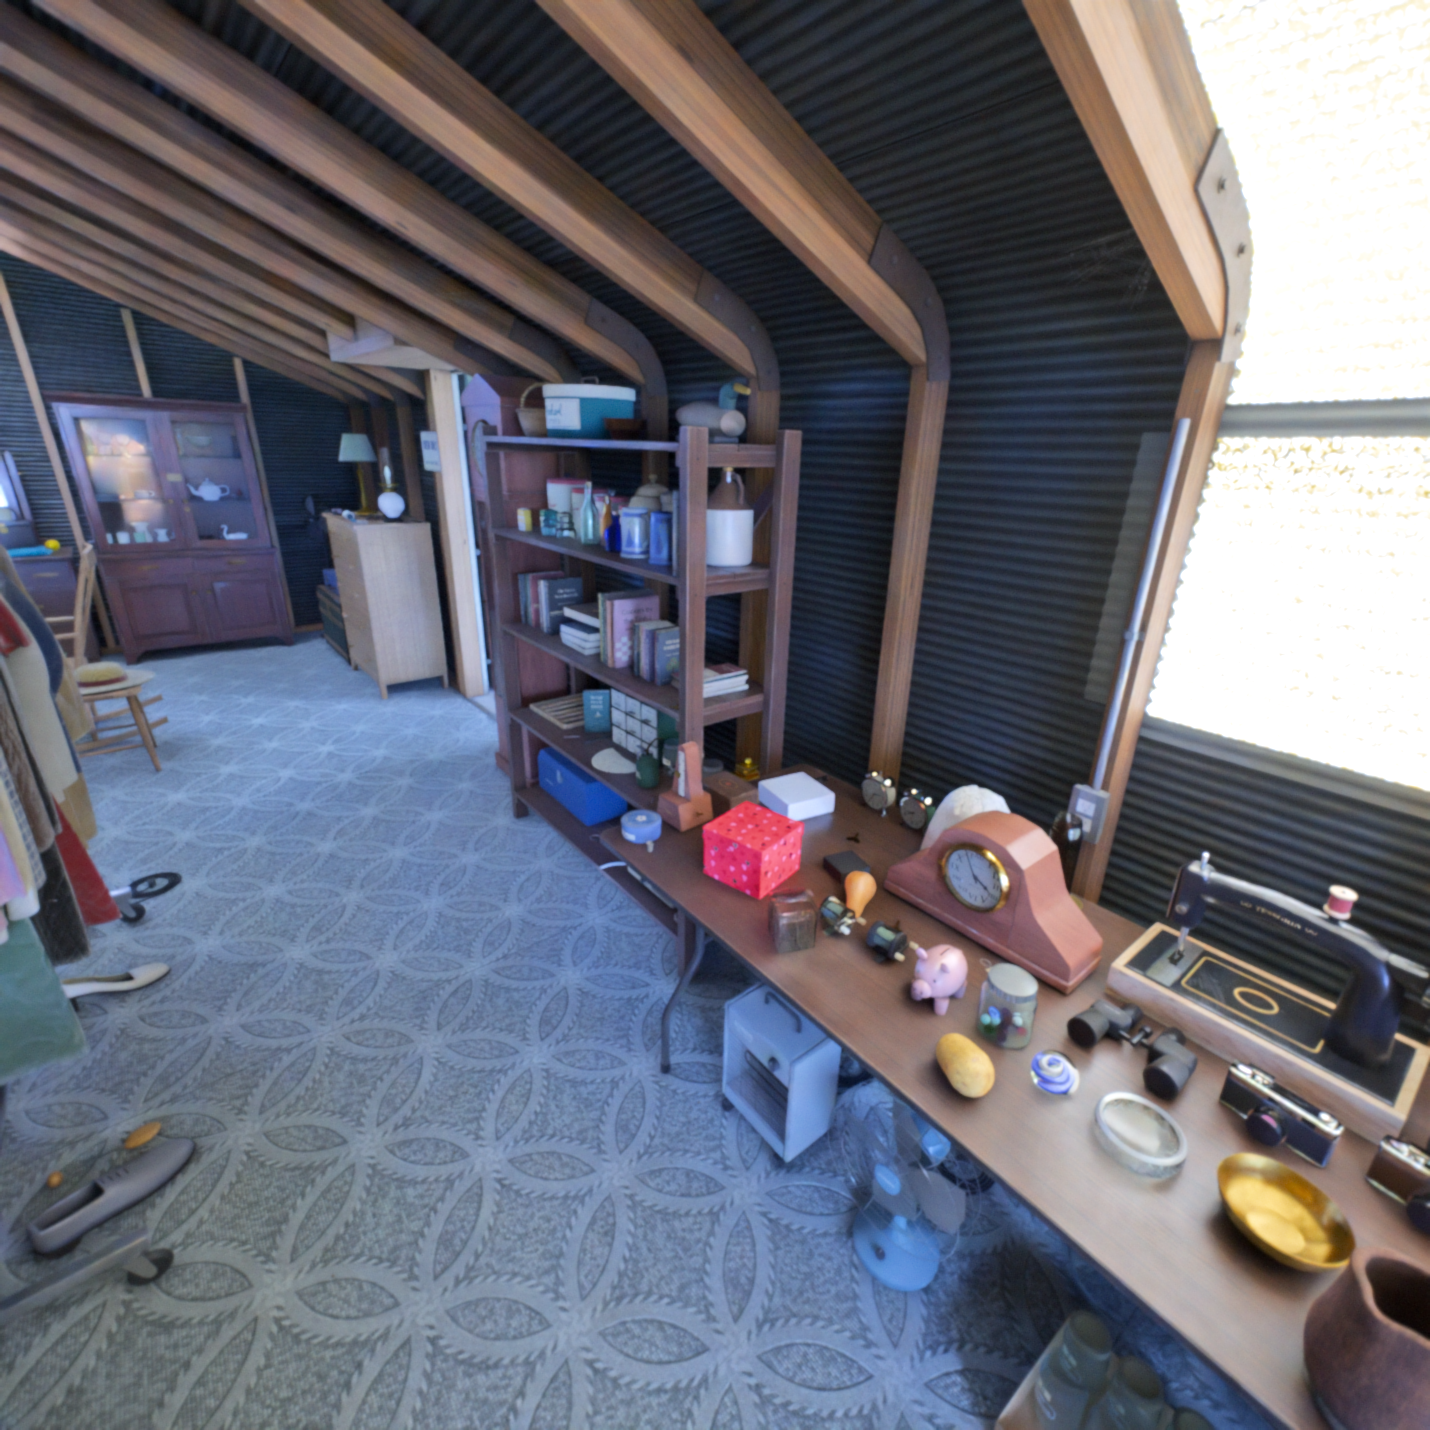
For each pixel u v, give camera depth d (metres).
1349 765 1.331
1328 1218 0.963
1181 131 1.005
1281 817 1.429
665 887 1.652
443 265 2.586
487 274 2.175
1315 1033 1.214
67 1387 1.405
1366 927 1.365
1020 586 1.747
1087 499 1.583
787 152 1.320
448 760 4.001
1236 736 1.459
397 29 1.411
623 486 3.039
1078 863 1.673
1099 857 1.667
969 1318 1.525
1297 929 1.185
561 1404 1.378
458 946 2.555
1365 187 1.084
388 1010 2.270
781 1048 1.731
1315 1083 1.144
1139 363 1.458
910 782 2.131
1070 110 1.114
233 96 1.741
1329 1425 0.793
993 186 1.311
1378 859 1.325
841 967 1.416
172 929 2.619
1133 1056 1.236
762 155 1.291
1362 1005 1.138
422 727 4.439
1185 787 1.550
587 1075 2.055
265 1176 1.774
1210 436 1.364
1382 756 1.294
